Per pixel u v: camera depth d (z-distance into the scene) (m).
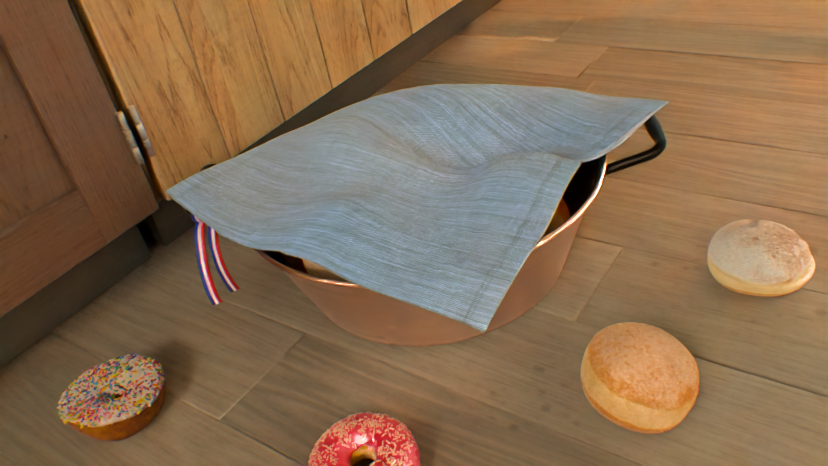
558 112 0.768
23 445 0.661
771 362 0.601
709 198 0.800
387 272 0.582
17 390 0.723
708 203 0.793
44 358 0.758
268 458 0.604
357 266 0.590
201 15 0.799
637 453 0.552
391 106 0.815
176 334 0.755
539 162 0.655
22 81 0.660
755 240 0.658
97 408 0.630
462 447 0.581
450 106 0.798
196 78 0.811
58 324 0.799
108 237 0.760
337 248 0.604
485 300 0.551
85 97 0.709
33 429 0.675
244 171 0.762
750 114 0.930
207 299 0.796
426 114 0.800
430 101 0.807
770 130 0.891
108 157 0.742
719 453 0.541
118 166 0.753
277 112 0.922
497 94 0.811
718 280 0.669
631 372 0.532
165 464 0.616
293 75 0.932
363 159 0.723
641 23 1.230
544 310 0.696
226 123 0.858
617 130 0.697
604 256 0.747
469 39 1.297
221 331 0.748
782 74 1.005
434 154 0.786
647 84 1.046
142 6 0.739
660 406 0.526
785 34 1.105
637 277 0.712
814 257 0.697
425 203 0.665
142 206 0.787
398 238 0.609
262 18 0.871
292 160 0.769
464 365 0.654
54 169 0.706
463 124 0.791
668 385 0.528
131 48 0.739
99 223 0.748
